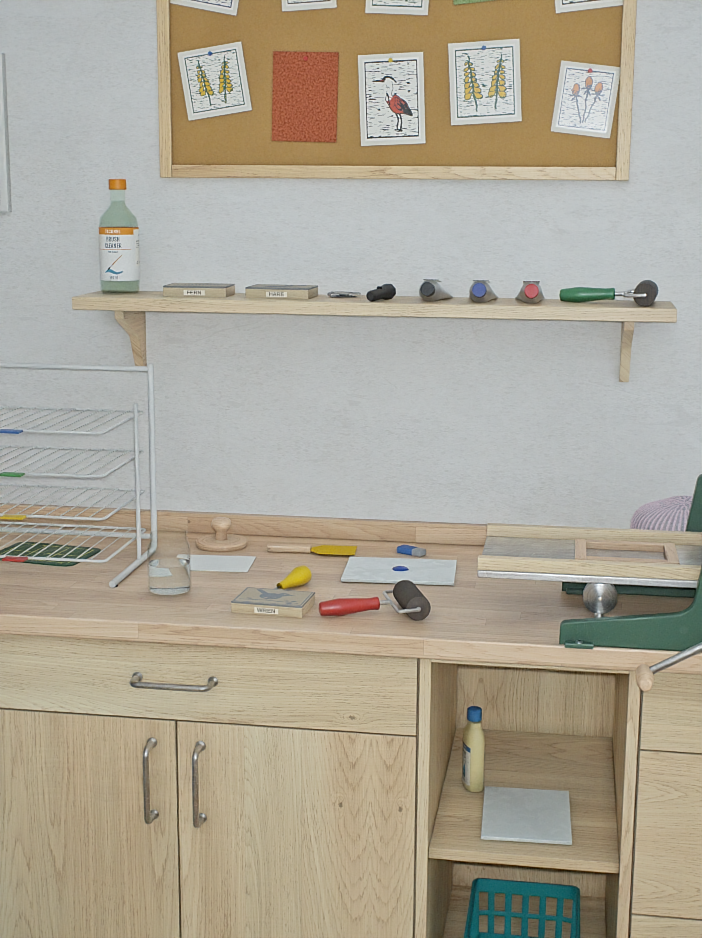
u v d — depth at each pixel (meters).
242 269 2.720
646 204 2.577
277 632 2.215
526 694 2.782
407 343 2.698
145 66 2.671
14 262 2.789
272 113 2.637
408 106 2.596
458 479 2.736
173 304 2.578
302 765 2.297
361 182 2.651
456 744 2.731
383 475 2.758
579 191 2.592
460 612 2.310
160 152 2.681
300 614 2.273
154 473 2.642
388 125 2.609
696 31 2.505
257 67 2.627
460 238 2.643
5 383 2.843
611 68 2.527
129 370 2.610
